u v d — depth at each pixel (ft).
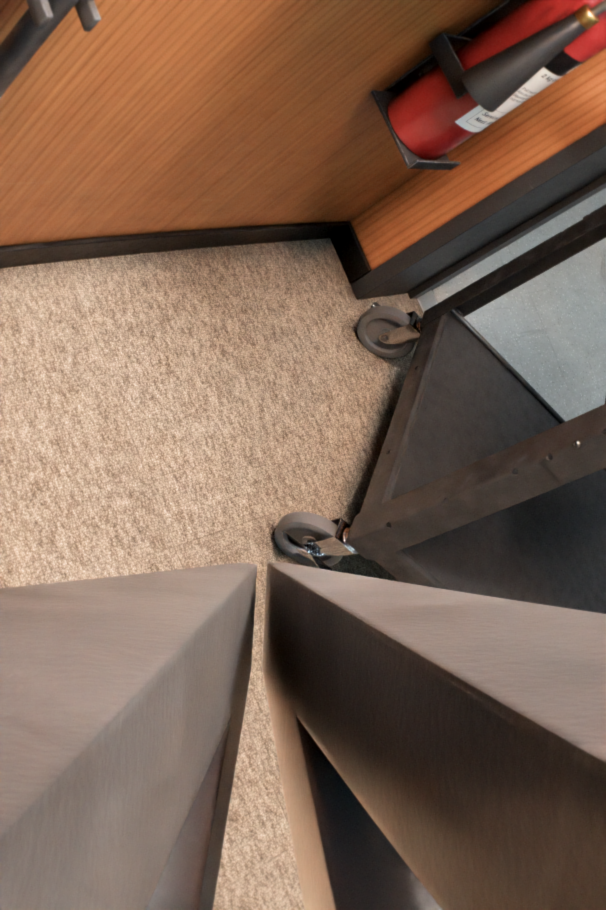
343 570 5.898
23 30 2.793
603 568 6.510
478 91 4.165
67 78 3.603
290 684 0.241
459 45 4.550
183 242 5.812
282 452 5.903
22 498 4.716
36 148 4.046
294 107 4.674
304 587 0.223
